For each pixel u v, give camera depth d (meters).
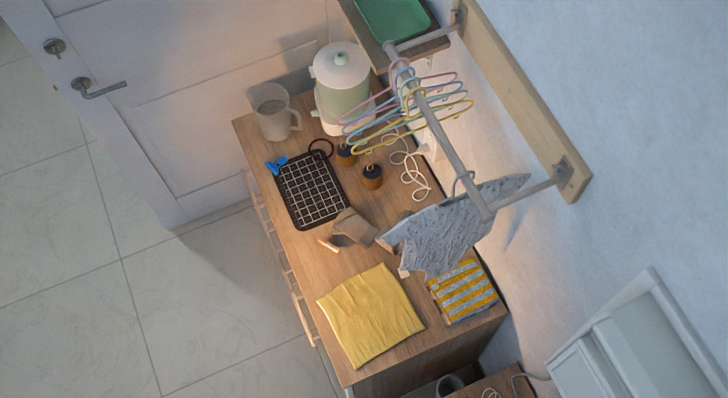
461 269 1.782
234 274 2.595
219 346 2.474
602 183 1.035
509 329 1.827
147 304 2.550
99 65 1.757
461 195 1.203
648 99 0.842
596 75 0.933
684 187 0.843
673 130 0.819
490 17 1.180
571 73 0.994
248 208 2.718
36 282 2.599
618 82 0.889
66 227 2.698
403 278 1.788
